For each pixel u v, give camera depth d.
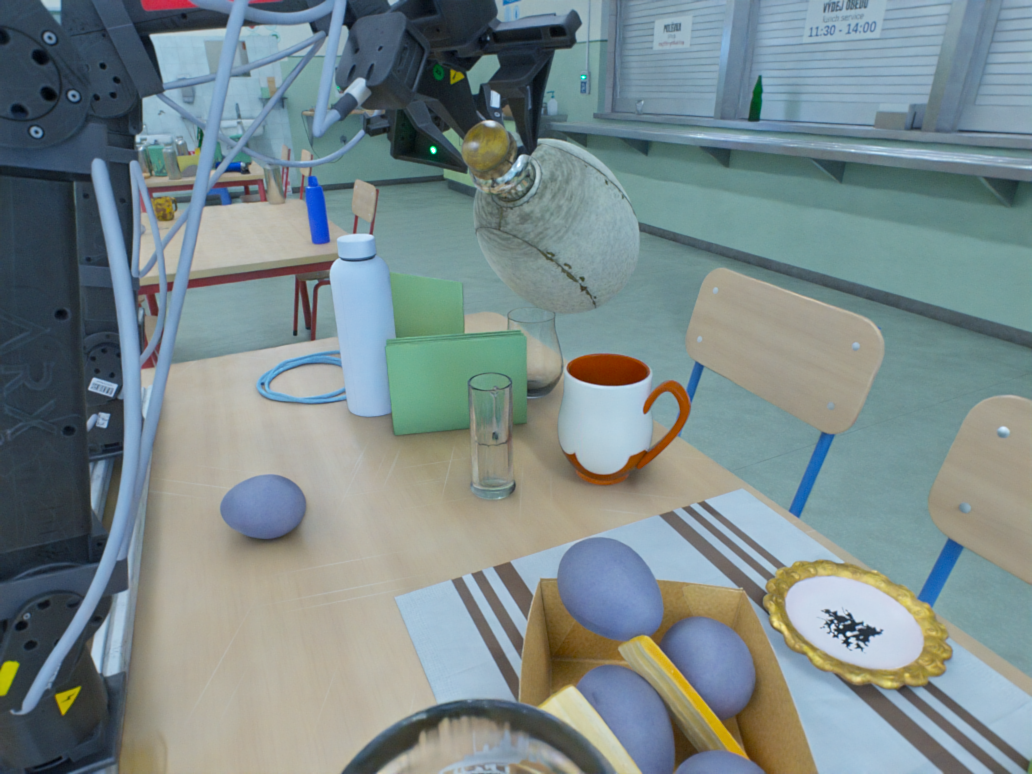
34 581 0.331
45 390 0.315
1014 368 2.724
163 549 0.592
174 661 0.477
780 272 4.085
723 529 0.601
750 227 4.238
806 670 0.457
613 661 0.466
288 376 0.937
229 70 0.325
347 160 7.611
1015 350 2.897
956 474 0.705
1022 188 2.822
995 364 2.764
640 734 0.358
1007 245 2.919
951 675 0.451
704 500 0.642
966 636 0.483
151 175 4.036
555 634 0.463
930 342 3.002
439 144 0.610
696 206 4.647
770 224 4.087
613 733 0.360
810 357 0.948
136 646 0.490
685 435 2.274
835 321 0.914
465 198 6.926
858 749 0.403
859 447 2.177
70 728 0.372
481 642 0.486
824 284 3.814
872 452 2.147
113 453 0.699
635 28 5.088
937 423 2.314
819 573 0.525
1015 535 0.655
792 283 3.888
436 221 5.825
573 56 5.627
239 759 0.406
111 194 0.291
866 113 3.548
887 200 3.375
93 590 0.315
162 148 3.952
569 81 5.759
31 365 0.307
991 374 2.675
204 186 0.331
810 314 0.951
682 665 0.389
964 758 0.396
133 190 0.610
